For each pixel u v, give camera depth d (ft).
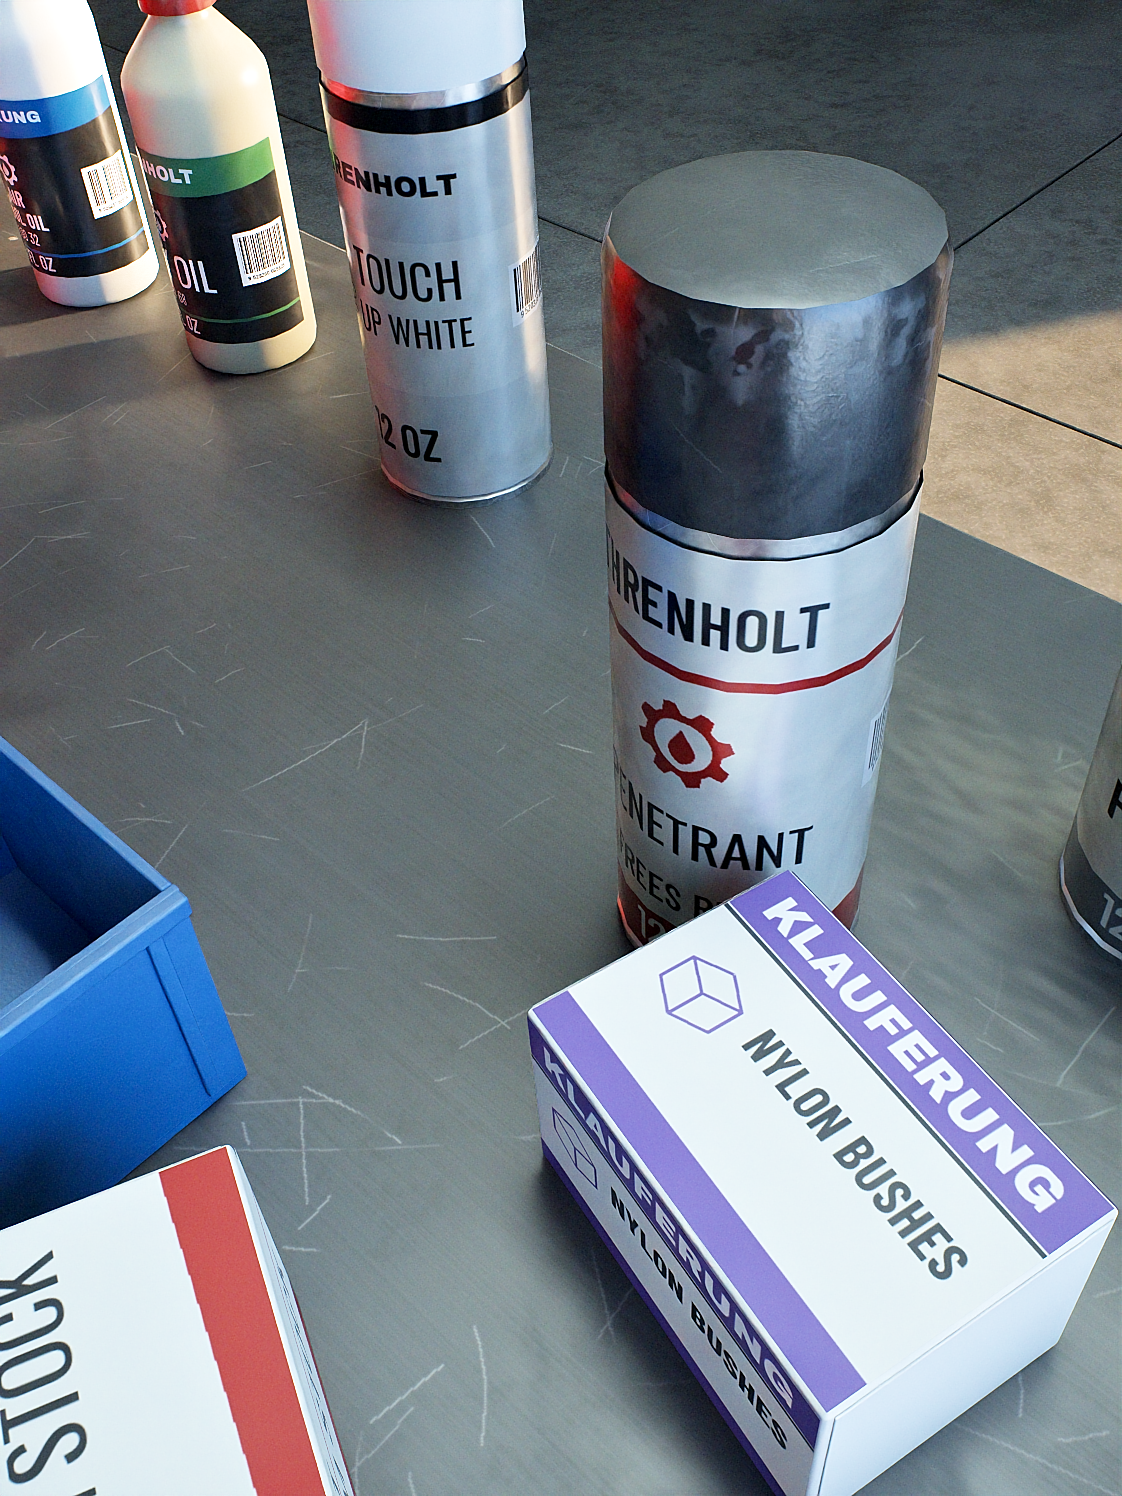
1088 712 1.469
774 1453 0.932
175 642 1.610
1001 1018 1.225
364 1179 1.150
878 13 10.612
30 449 1.889
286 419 1.910
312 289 2.147
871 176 0.894
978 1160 0.923
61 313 2.132
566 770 1.447
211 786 1.455
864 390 0.840
